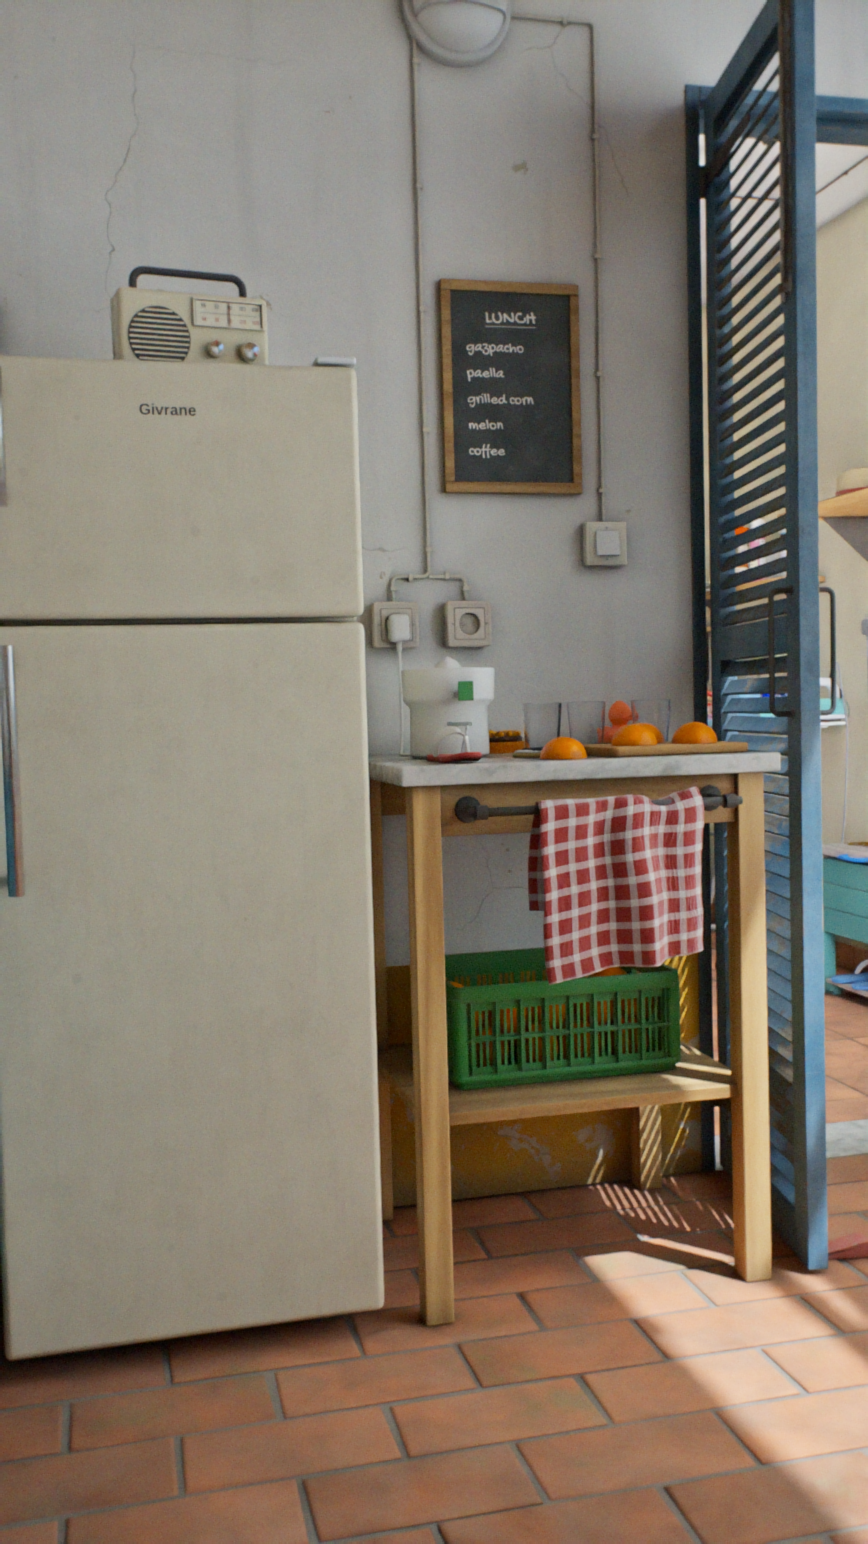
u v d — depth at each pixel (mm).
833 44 2686
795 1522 1573
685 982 2704
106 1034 1933
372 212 2485
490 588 2571
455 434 2528
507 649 2584
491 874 2598
